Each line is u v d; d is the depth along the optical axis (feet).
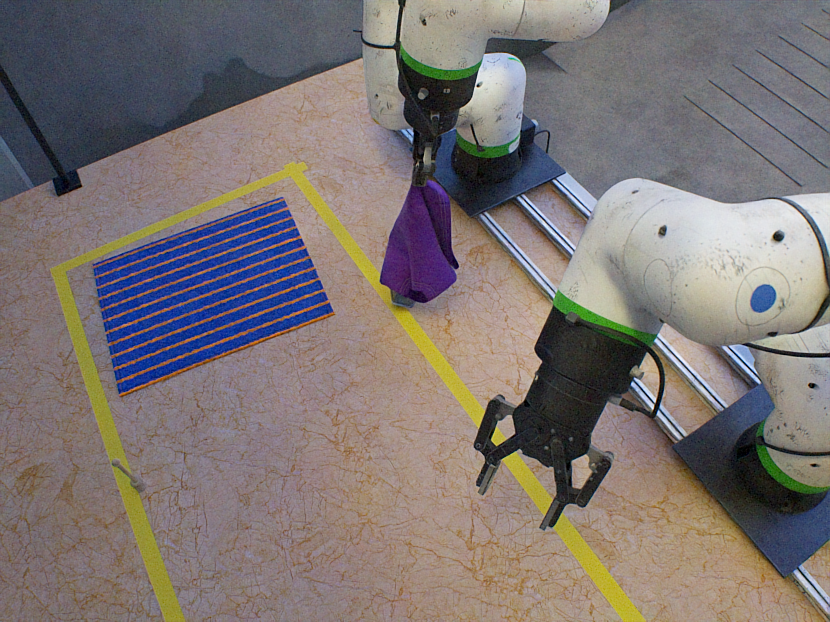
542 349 1.993
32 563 3.125
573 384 1.951
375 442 3.472
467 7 2.232
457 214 4.427
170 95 7.729
